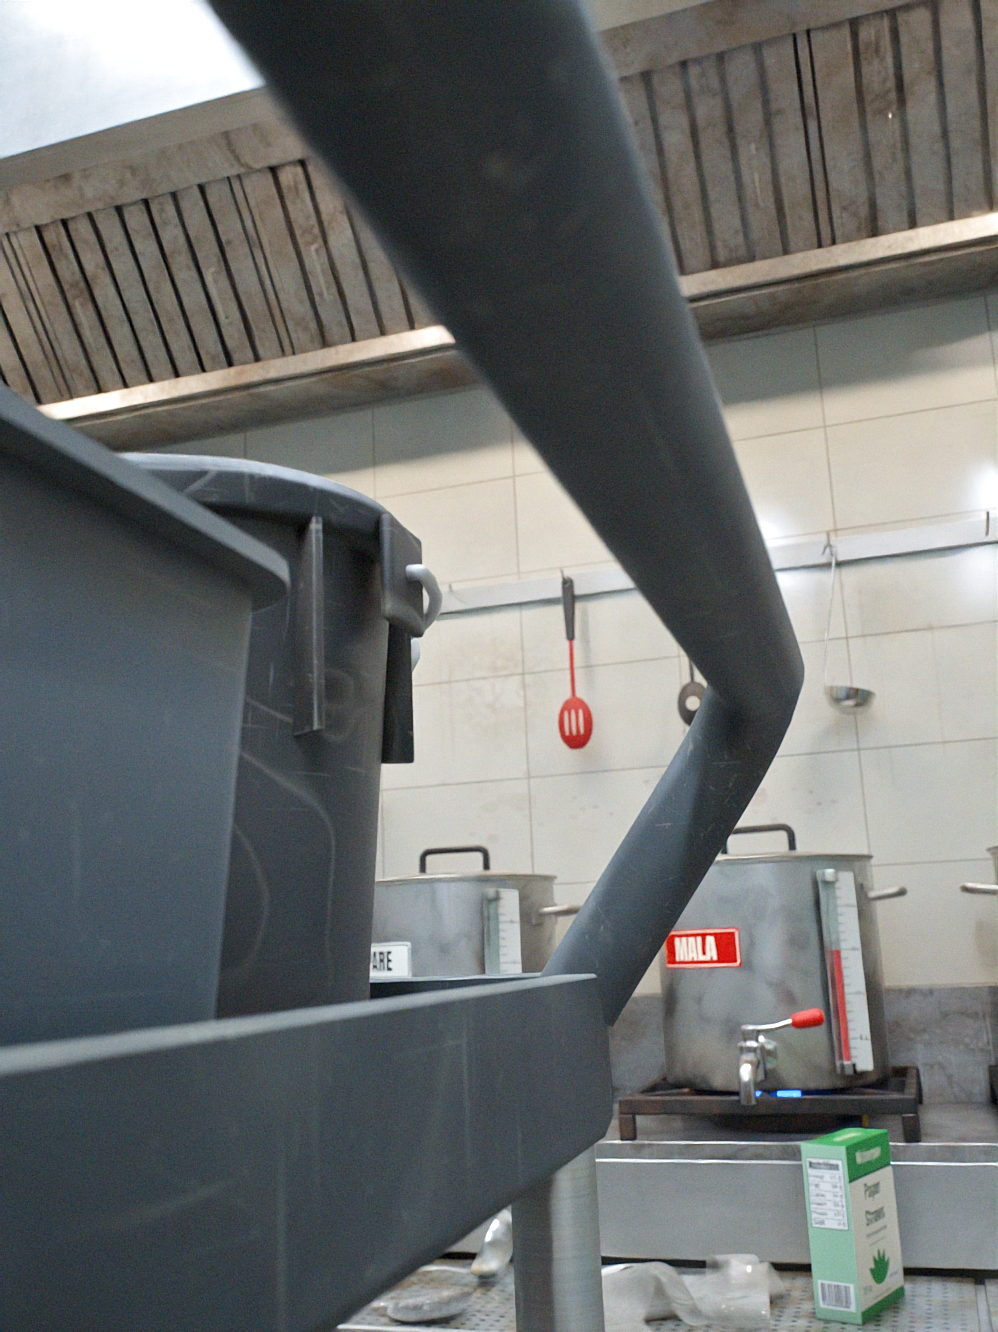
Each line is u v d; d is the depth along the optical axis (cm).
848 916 180.5
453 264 11.5
